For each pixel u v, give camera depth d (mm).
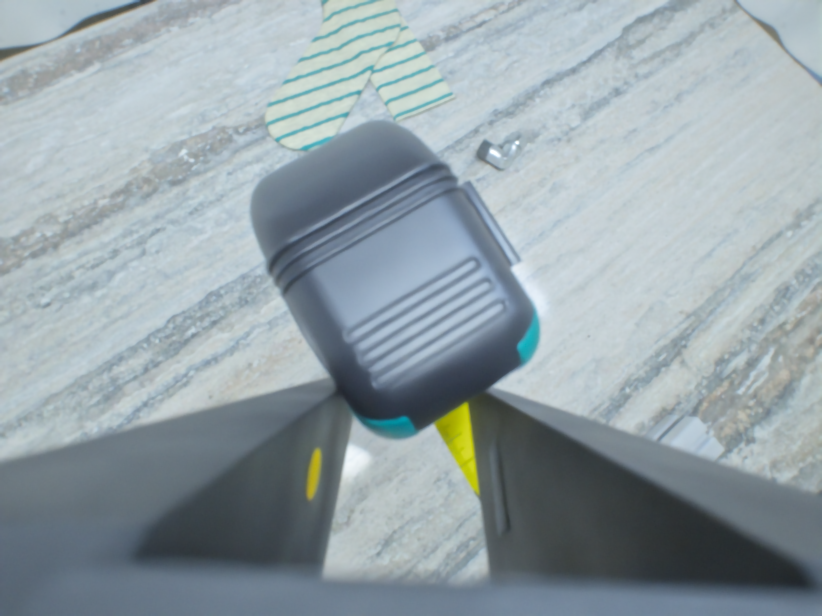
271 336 356
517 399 86
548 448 55
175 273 361
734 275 429
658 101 479
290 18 448
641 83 484
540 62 474
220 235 375
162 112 400
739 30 527
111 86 401
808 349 416
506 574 69
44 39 404
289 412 51
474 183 421
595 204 432
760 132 486
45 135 380
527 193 425
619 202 436
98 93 397
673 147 464
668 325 404
